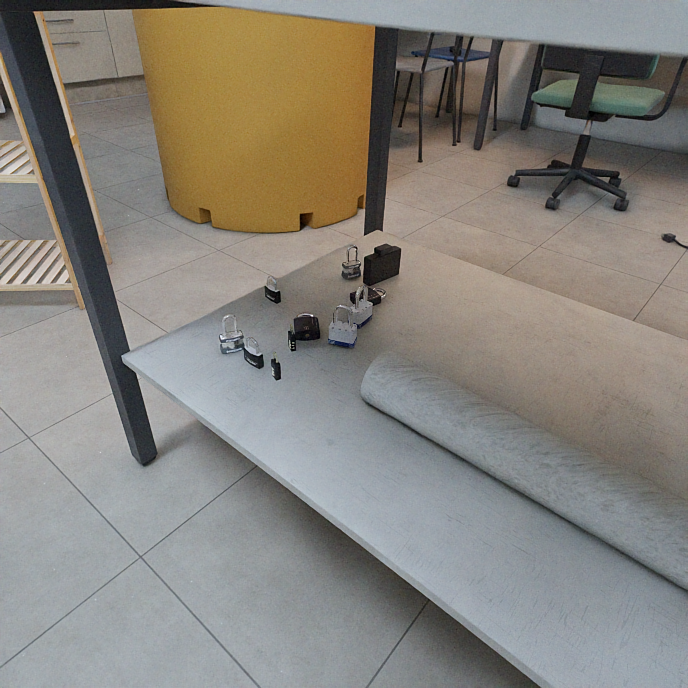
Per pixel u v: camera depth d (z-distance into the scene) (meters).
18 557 0.966
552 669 0.561
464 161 2.987
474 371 0.963
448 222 2.274
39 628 0.868
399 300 1.160
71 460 1.149
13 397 1.306
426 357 0.993
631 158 3.097
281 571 0.953
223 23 1.705
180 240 2.052
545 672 0.558
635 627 0.600
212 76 1.804
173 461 1.153
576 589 0.632
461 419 0.746
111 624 0.874
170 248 1.993
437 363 0.979
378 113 1.288
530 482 0.693
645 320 1.675
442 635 0.873
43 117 0.721
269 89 1.820
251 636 0.863
